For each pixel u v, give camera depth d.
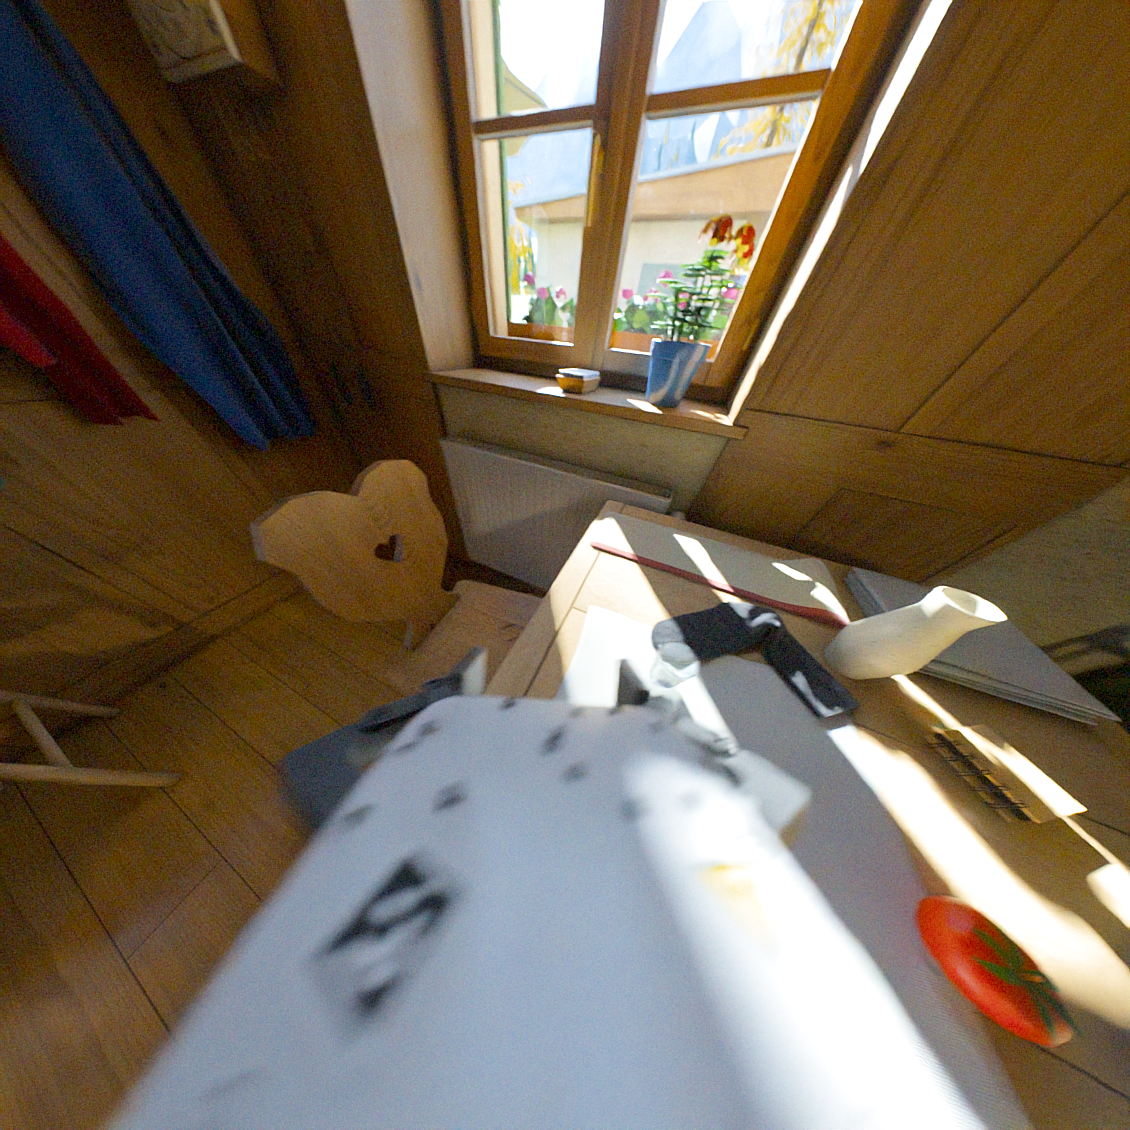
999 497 0.508
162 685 0.947
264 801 0.747
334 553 0.434
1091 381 0.399
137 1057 0.487
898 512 0.589
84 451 0.712
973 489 0.516
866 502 0.602
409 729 0.075
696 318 0.602
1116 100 0.291
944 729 0.313
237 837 0.694
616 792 0.057
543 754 0.066
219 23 0.470
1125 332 0.366
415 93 0.588
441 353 0.866
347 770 0.076
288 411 0.979
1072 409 0.420
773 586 0.470
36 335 0.607
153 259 0.666
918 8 0.389
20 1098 0.456
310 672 1.018
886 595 0.441
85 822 0.694
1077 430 0.430
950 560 0.604
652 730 0.083
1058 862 0.234
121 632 0.870
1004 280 0.379
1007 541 0.542
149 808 0.721
